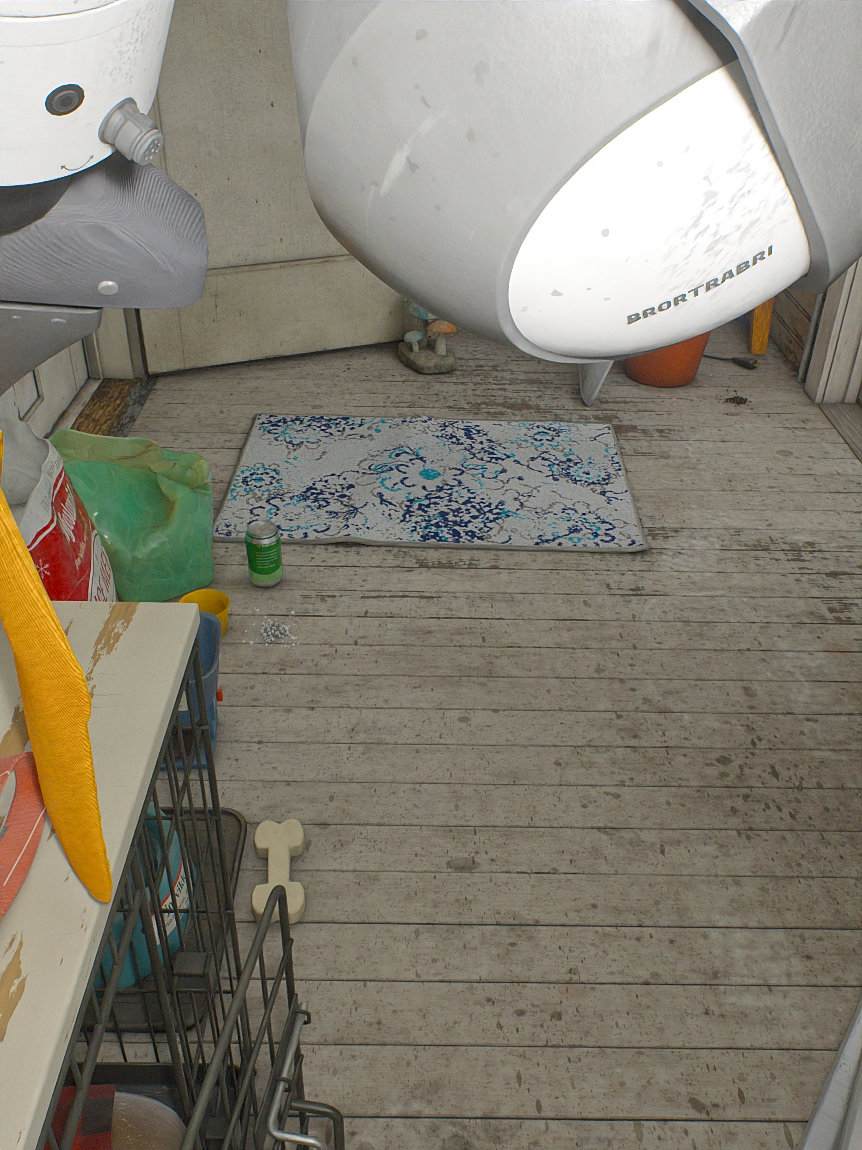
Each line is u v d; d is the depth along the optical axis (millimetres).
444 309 159
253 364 2874
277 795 1509
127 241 284
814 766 1579
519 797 1514
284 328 2813
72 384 2613
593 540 2106
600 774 1556
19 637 422
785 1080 1158
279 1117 734
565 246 135
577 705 1688
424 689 1715
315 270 2761
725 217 133
